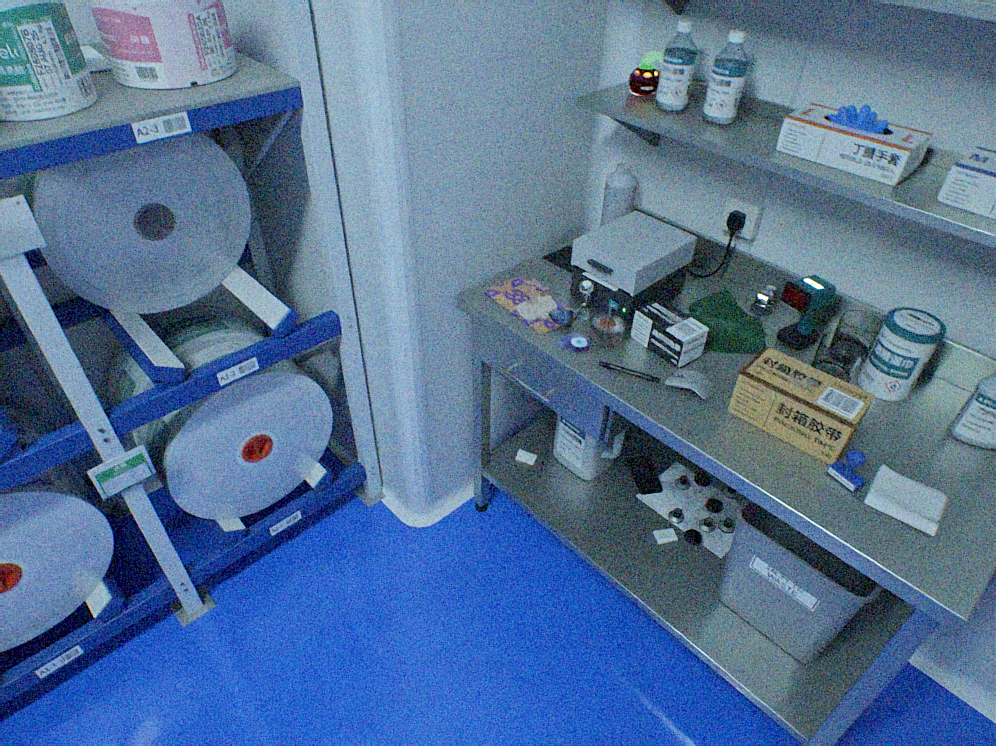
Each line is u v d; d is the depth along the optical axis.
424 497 2.100
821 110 1.308
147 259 1.589
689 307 1.610
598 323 1.503
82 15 1.499
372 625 1.874
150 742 1.626
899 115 1.297
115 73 1.293
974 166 1.105
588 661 1.807
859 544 1.101
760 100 1.471
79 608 1.895
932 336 1.270
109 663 1.774
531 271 1.747
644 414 1.333
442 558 2.049
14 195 1.467
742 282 1.702
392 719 1.680
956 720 1.708
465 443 2.109
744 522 1.489
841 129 1.228
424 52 1.301
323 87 1.403
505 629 1.873
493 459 2.076
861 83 1.321
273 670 1.769
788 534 1.745
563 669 1.789
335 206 1.552
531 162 1.676
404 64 1.283
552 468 2.052
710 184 1.668
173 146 1.505
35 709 1.680
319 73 1.390
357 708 1.699
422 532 2.122
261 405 1.758
